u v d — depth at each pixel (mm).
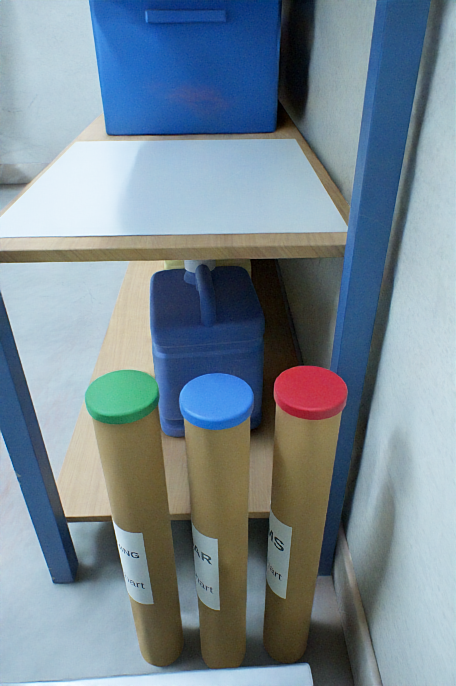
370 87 450
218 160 845
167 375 846
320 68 903
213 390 484
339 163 776
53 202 672
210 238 568
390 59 424
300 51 1112
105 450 493
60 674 713
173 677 445
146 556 579
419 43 418
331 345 857
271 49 941
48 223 607
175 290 907
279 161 837
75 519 793
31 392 1233
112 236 575
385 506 587
